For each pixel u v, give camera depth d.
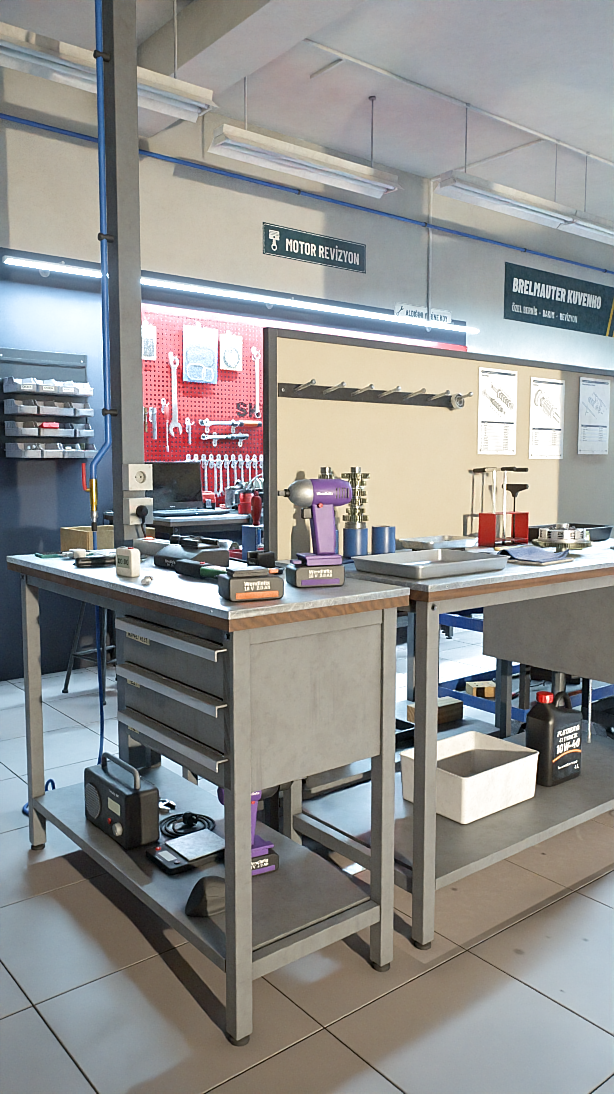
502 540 2.759
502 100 4.903
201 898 1.857
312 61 4.428
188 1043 1.696
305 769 1.750
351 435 2.525
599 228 5.819
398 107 4.999
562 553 2.324
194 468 4.695
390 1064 1.636
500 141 5.526
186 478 4.659
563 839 2.617
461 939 2.067
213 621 1.597
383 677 1.861
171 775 2.698
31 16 3.982
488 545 2.756
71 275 4.599
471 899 2.257
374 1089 1.571
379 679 1.866
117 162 2.620
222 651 1.614
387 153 5.739
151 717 1.883
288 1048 1.684
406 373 2.649
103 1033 1.726
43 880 2.360
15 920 2.153
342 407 2.494
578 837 2.631
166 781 2.647
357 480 2.344
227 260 5.213
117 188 2.627
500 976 1.917
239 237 5.255
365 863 2.168
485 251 6.705
